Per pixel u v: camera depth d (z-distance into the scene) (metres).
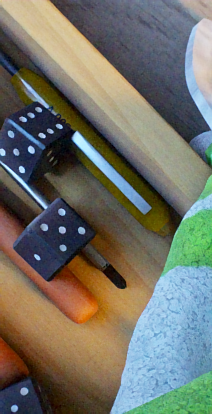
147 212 0.358
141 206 0.358
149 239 0.372
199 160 0.300
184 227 0.281
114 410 0.244
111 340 0.371
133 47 0.387
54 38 0.301
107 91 0.301
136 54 0.387
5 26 0.346
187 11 0.387
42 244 0.341
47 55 0.307
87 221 0.372
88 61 0.301
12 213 0.364
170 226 0.363
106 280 0.372
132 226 0.372
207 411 0.202
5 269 0.372
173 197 0.336
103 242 0.372
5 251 0.361
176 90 0.386
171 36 0.387
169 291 0.265
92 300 0.361
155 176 0.330
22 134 0.347
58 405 0.370
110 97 0.301
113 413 0.243
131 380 0.249
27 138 0.346
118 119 0.301
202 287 0.268
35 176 0.355
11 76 0.375
